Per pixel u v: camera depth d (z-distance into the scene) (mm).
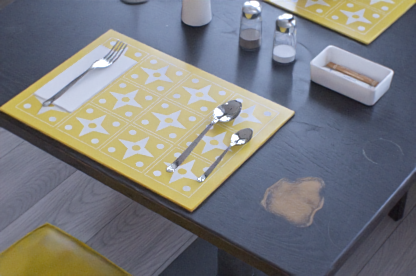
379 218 1418
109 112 1564
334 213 1406
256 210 1410
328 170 1473
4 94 1605
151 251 2362
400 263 2336
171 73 1640
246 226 1387
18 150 2629
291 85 1625
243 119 1552
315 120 1559
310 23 1758
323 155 1498
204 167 1470
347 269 2322
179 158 1481
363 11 1778
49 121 1547
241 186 1447
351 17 1764
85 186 2527
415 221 2439
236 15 1776
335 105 1587
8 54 1686
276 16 1774
